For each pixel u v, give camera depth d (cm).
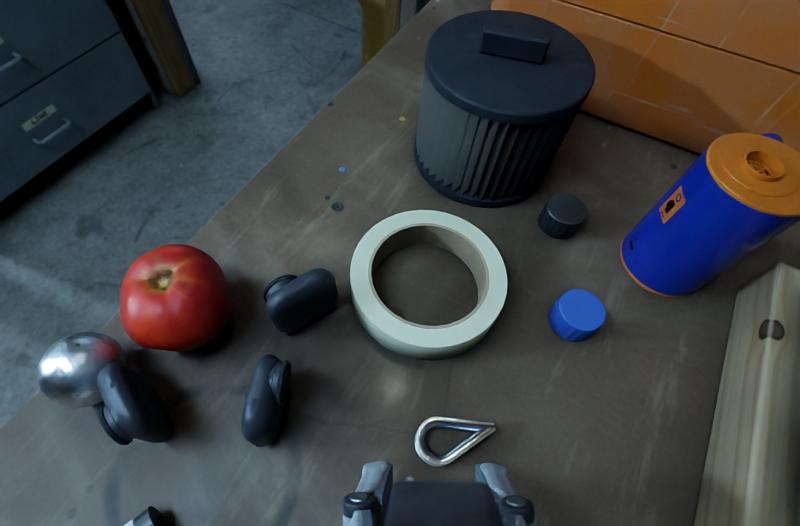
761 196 22.3
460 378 26.9
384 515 15.9
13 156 128.8
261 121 164.4
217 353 27.4
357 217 33.1
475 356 27.7
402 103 39.9
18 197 140.1
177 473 23.9
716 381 27.2
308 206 33.5
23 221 138.5
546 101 26.5
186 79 168.0
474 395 26.4
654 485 24.1
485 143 28.9
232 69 179.9
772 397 22.9
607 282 30.7
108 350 24.1
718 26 29.4
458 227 29.8
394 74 42.0
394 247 31.1
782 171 22.7
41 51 122.5
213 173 150.6
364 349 27.7
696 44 30.8
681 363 27.7
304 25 197.2
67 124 134.5
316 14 201.9
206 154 155.1
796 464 21.3
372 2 137.5
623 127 38.9
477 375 27.0
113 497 23.2
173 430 25.0
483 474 17.8
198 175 150.0
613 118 38.3
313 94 173.0
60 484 23.5
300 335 28.1
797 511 20.2
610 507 23.5
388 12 93.9
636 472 24.4
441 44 29.2
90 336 24.1
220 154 155.3
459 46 29.2
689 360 27.8
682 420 25.9
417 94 40.6
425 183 35.0
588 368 27.4
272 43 189.7
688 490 24.0
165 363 27.0
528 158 29.6
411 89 40.9
